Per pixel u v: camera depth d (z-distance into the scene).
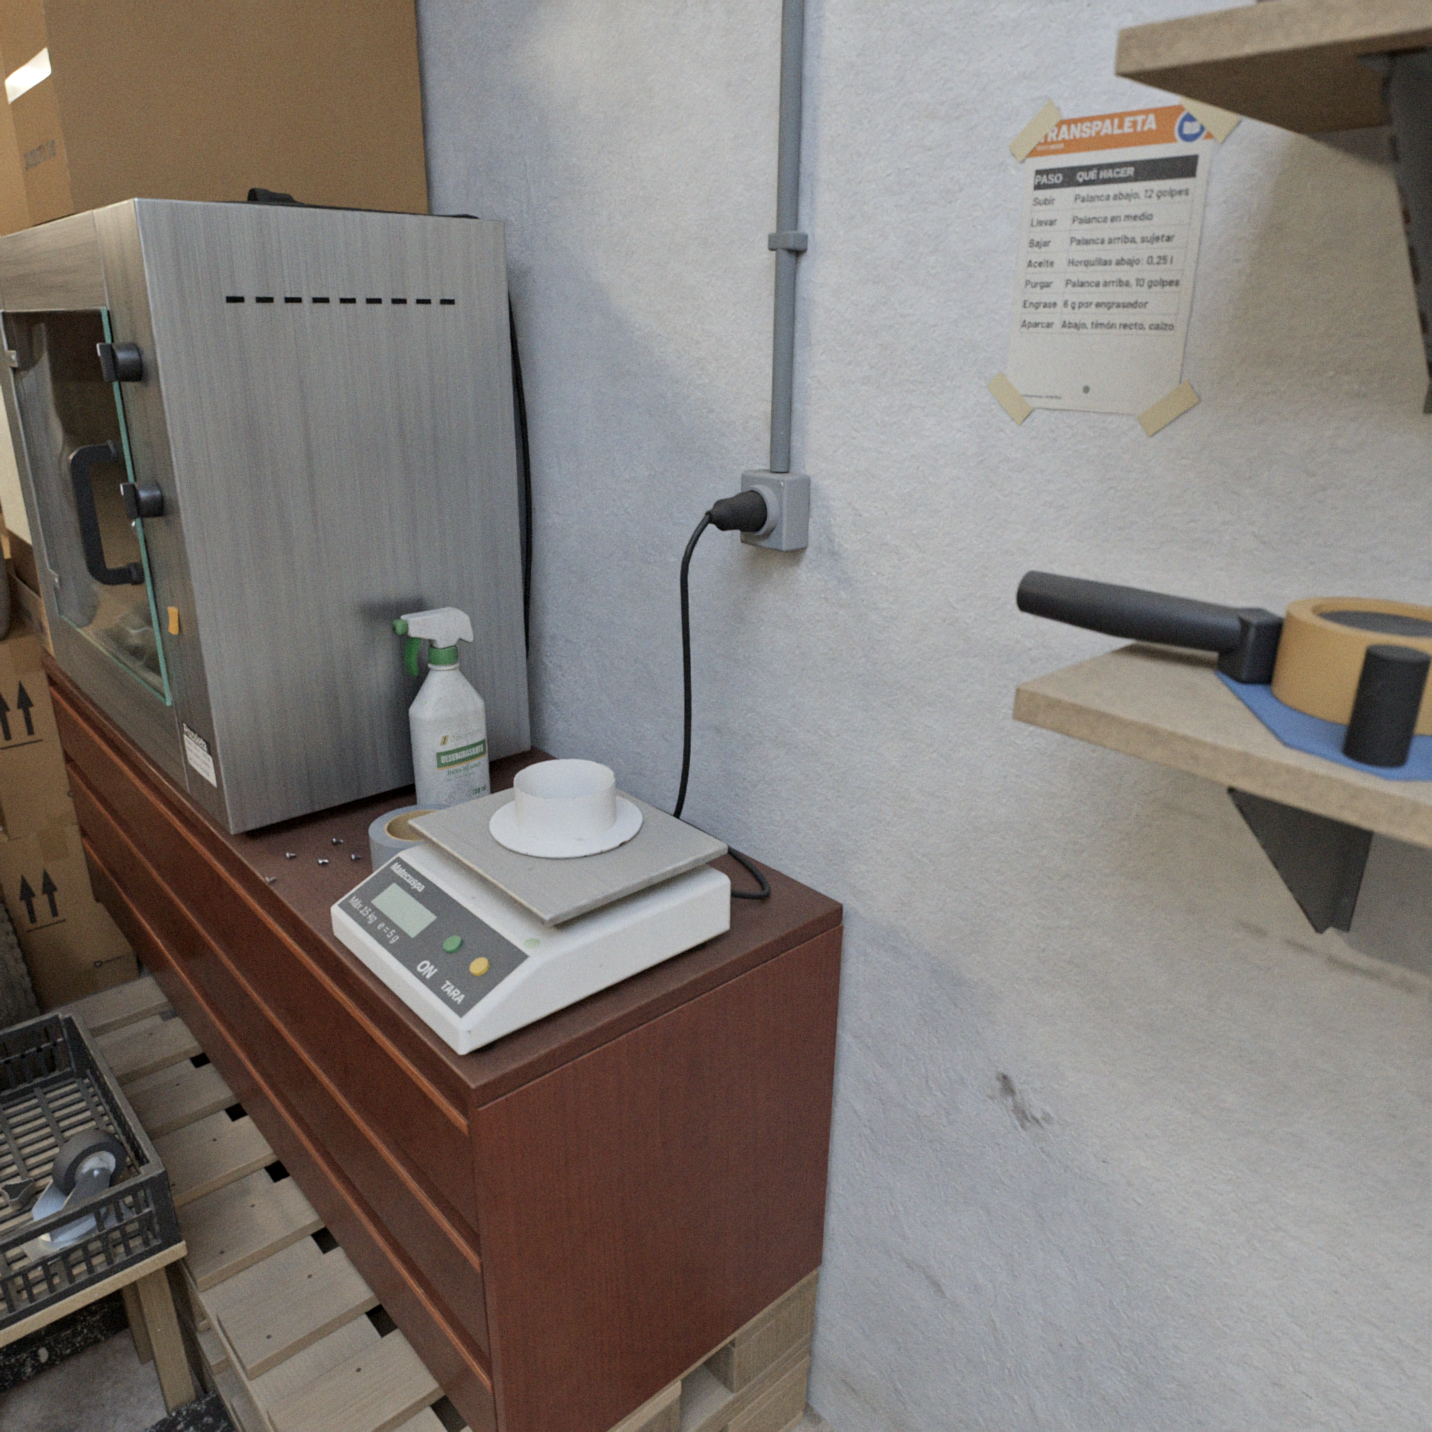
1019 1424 1.152
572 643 1.464
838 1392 1.393
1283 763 0.522
